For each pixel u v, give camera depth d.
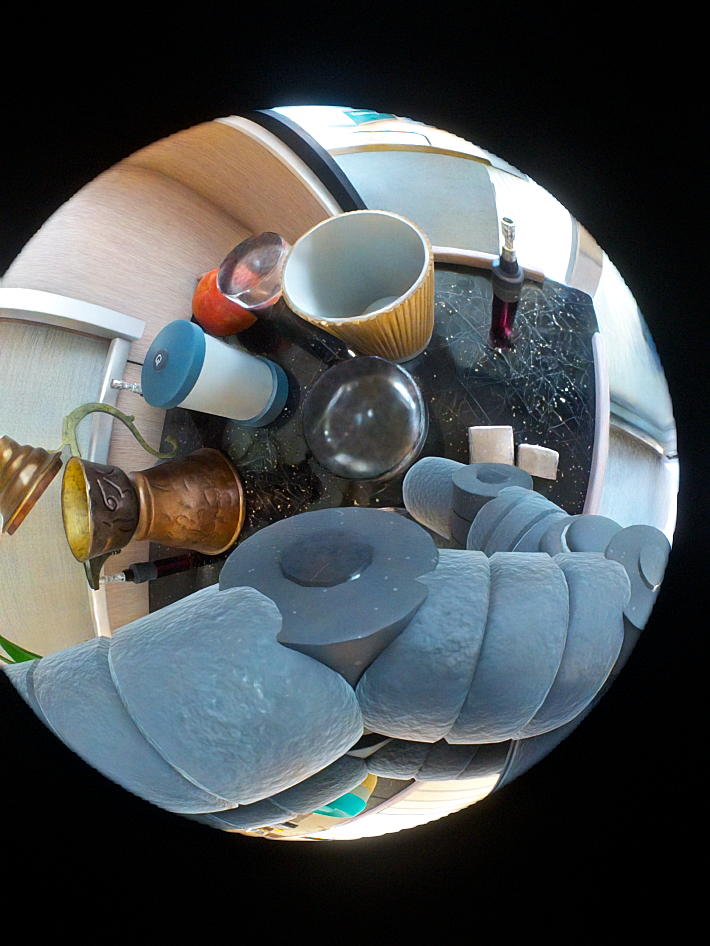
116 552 0.233
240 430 0.331
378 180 0.377
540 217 0.661
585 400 0.172
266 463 0.315
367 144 0.252
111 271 0.248
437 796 0.794
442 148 0.190
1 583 0.173
